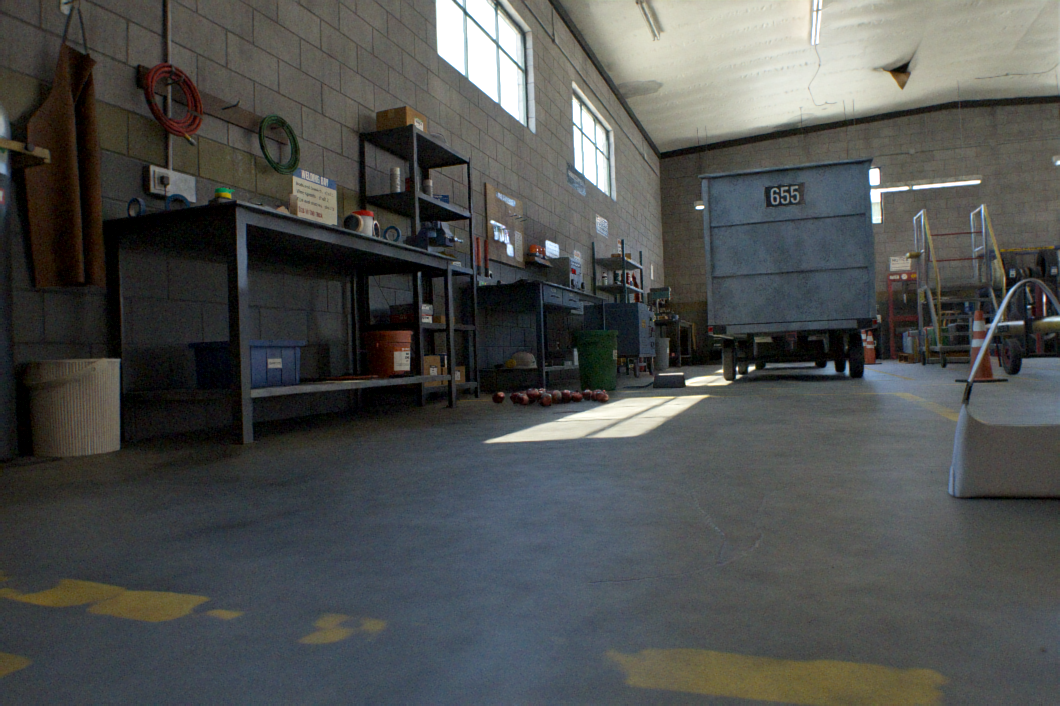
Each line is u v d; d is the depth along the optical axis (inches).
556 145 346.62
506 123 284.15
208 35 135.20
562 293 251.34
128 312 116.90
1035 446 48.41
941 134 558.79
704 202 252.68
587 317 348.59
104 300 112.62
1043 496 47.92
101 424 98.12
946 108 555.57
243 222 105.59
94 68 111.55
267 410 148.38
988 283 330.45
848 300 237.61
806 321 241.58
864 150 578.58
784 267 244.47
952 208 557.02
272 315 150.83
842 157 584.39
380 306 191.54
